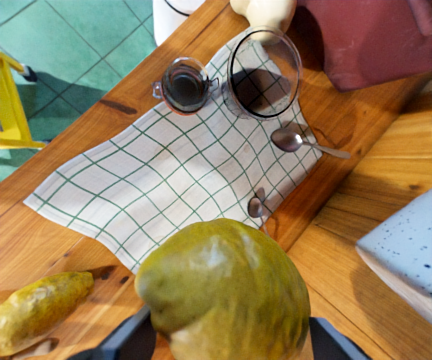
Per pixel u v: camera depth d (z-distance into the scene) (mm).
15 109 792
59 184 287
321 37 369
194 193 360
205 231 92
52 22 955
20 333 226
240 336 68
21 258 286
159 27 929
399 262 88
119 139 306
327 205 469
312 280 373
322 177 464
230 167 378
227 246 83
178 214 354
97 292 325
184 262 77
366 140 496
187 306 69
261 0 301
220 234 90
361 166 483
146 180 327
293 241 458
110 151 304
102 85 1043
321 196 471
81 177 295
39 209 283
